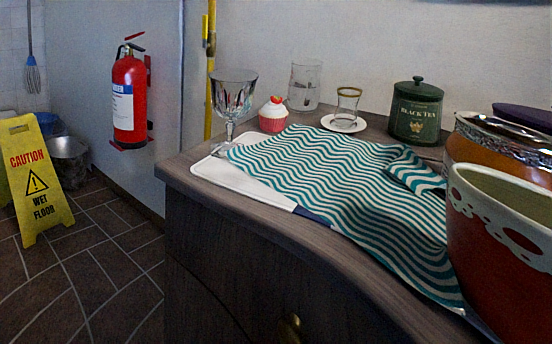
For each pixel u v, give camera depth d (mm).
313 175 446
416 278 272
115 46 1576
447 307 253
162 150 1332
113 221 1395
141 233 1308
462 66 535
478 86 520
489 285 249
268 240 365
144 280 1019
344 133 588
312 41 826
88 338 848
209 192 440
